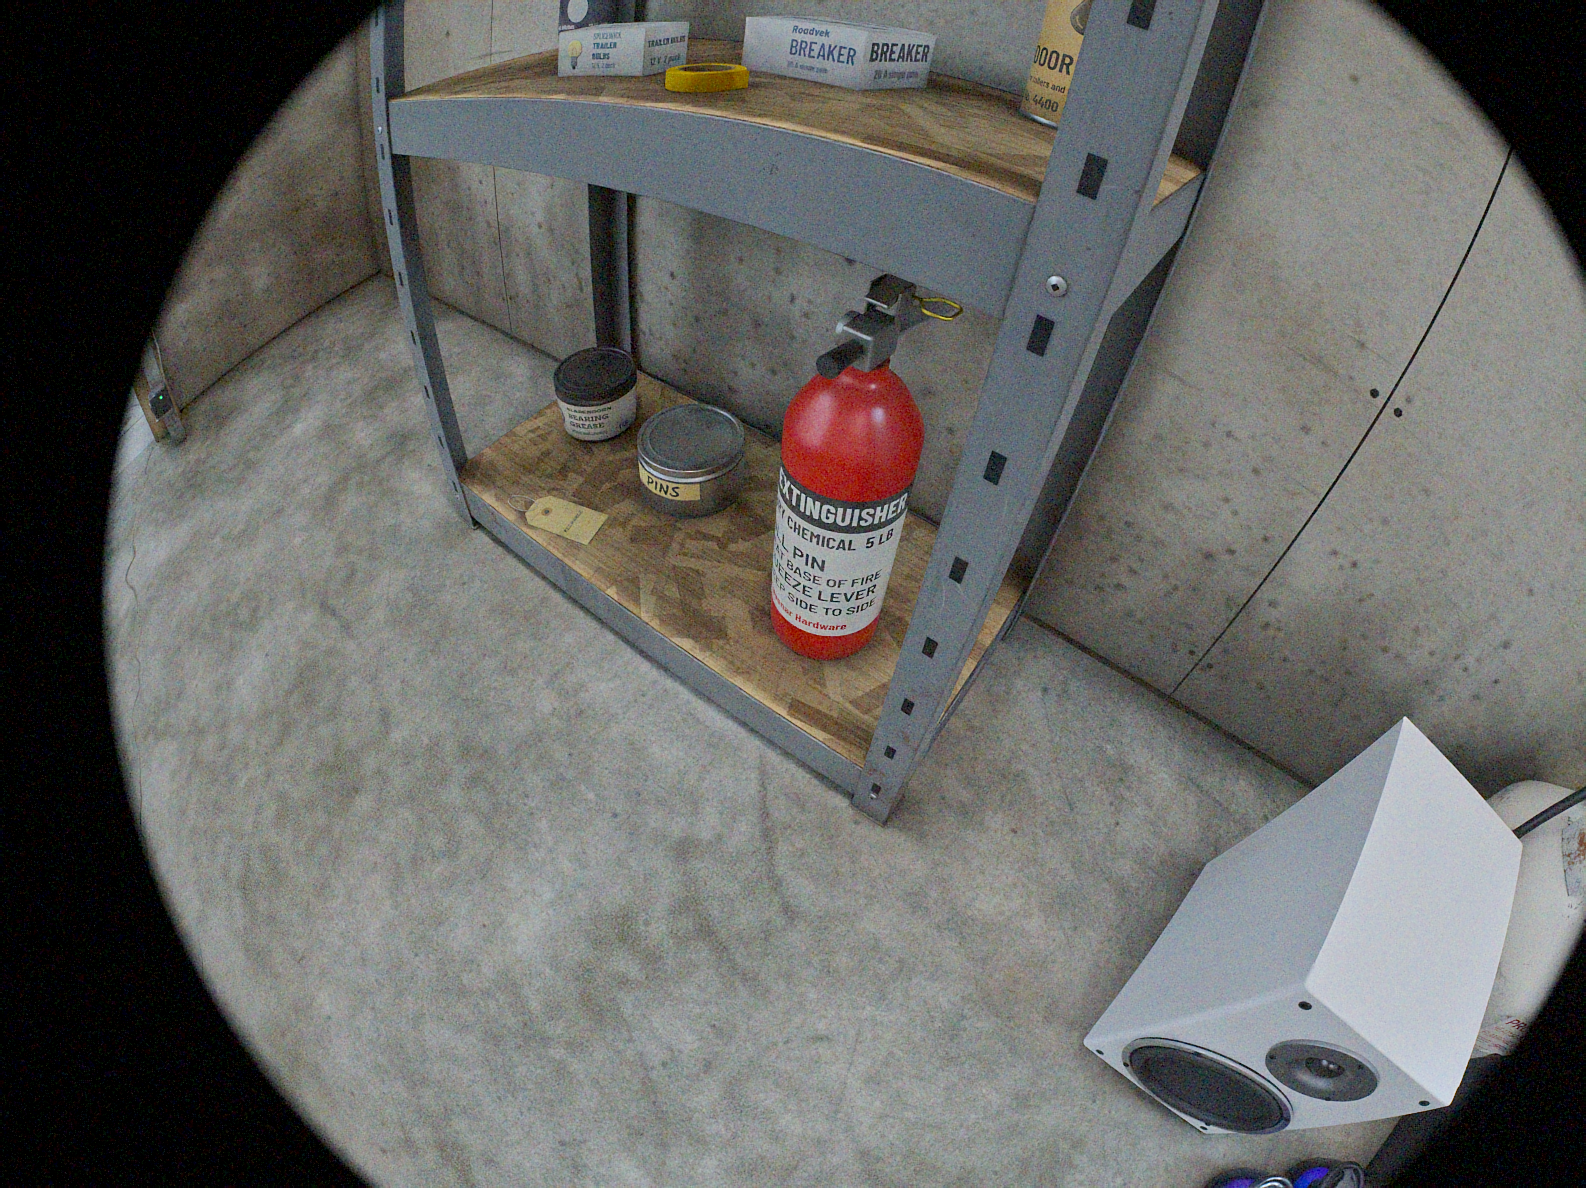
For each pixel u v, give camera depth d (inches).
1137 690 32.60
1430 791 15.51
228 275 32.71
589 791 25.39
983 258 10.53
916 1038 21.50
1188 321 20.73
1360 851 14.19
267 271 36.64
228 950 16.02
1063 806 28.26
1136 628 30.69
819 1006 21.83
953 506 14.35
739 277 29.75
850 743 25.24
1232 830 28.39
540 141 13.26
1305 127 13.94
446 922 20.65
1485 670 20.51
